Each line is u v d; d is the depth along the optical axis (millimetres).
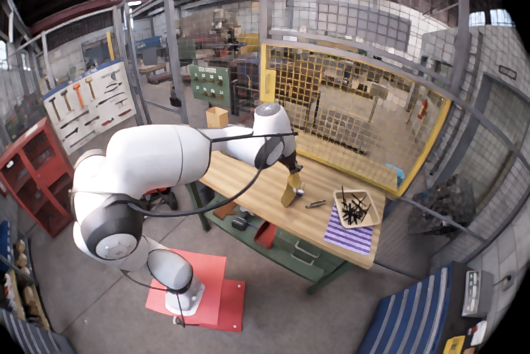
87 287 1073
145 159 235
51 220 1330
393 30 517
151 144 243
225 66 3189
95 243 170
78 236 222
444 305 346
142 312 1056
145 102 2232
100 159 259
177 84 1586
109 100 2066
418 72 3638
